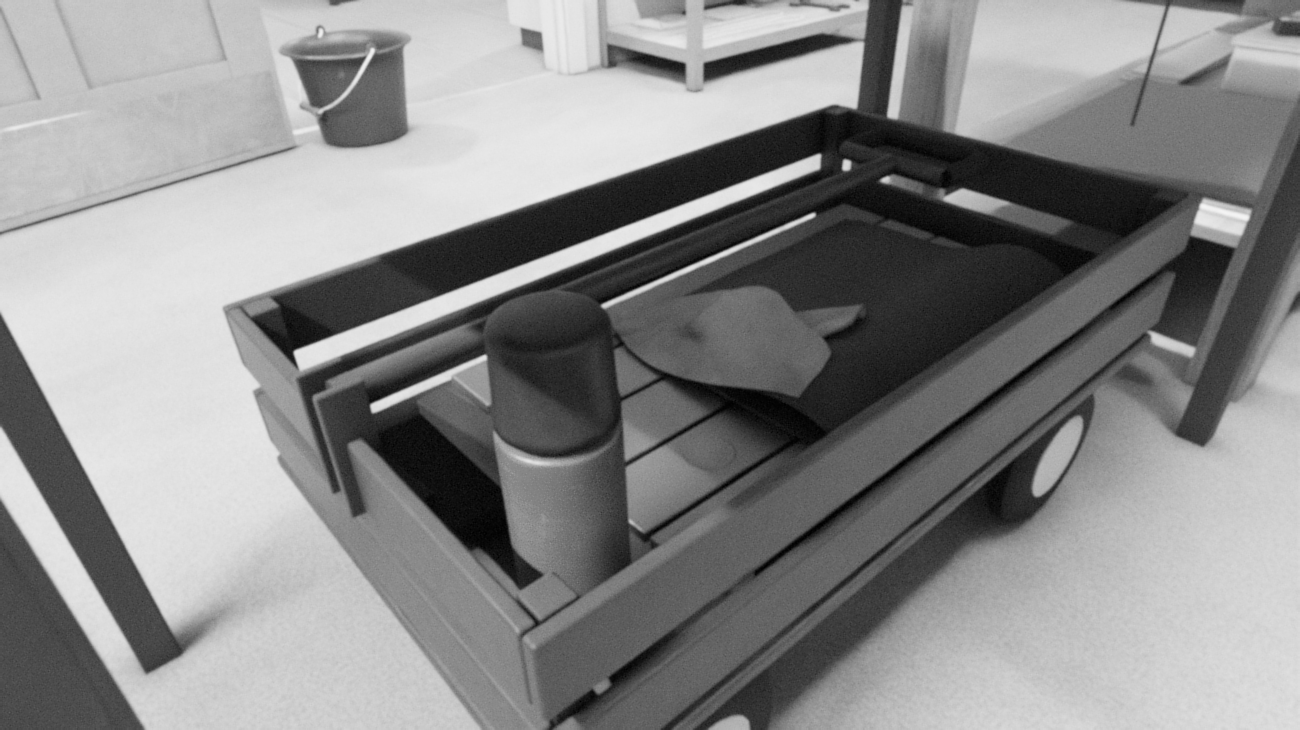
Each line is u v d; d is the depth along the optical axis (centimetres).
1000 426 69.6
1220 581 86.9
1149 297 83.2
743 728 63.5
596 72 268.7
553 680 41.1
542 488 46.2
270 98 203.3
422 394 84.7
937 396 58.2
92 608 88.2
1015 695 76.5
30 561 18.0
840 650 81.1
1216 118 145.1
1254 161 127.5
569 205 86.8
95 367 128.2
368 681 79.7
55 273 156.2
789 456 67.7
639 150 204.6
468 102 244.0
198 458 108.8
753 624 53.7
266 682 79.9
